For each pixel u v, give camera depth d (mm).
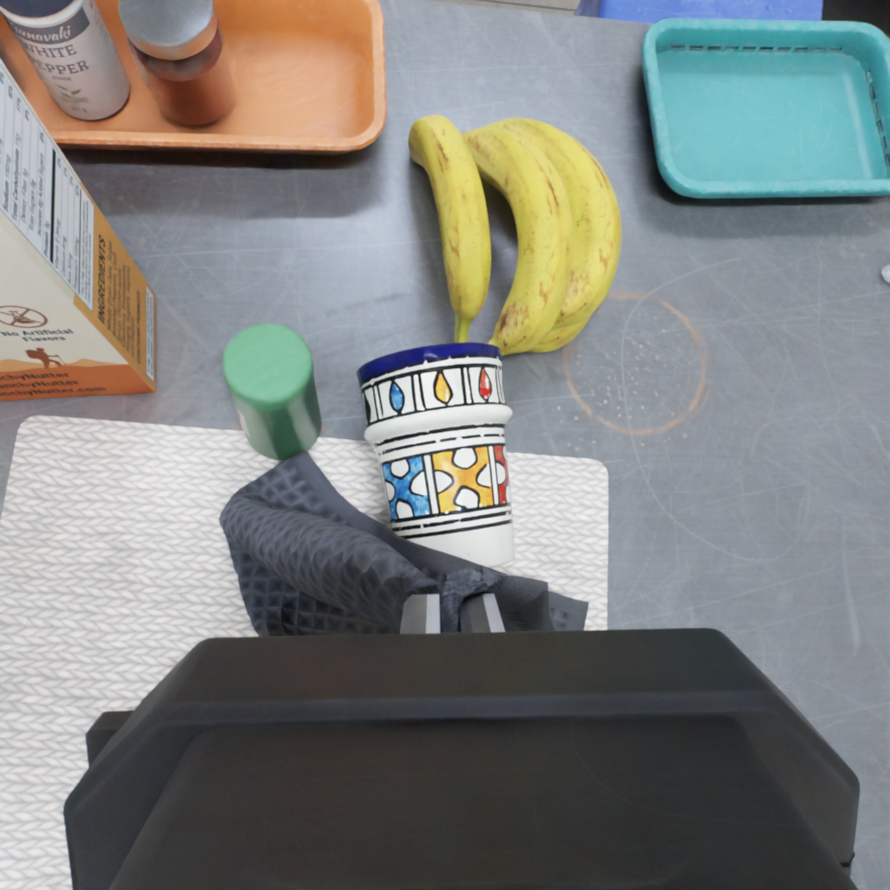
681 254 515
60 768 397
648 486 475
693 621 459
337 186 495
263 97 499
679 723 106
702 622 460
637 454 479
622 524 467
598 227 439
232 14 488
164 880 78
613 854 81
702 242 519
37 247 291
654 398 489
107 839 109
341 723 107
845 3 1506
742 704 109
